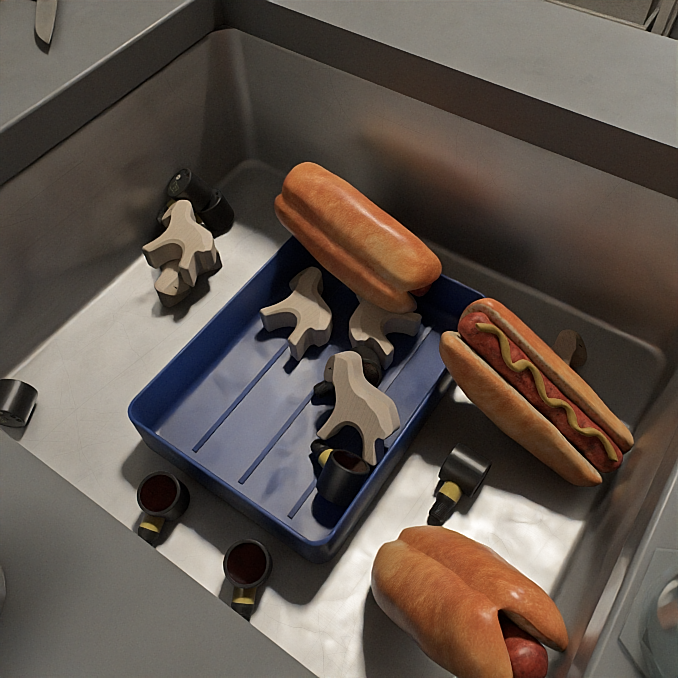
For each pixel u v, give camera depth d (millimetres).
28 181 463
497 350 434
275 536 442
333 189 499
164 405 496
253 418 500
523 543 444
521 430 439
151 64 507
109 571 267
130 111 511
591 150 434
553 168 462
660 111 419
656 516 274
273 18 516
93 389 522
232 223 621
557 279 537
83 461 487
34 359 540
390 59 477
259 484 470
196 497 469
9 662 249
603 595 282
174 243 546
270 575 437
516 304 557
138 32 487
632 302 508
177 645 250
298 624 419
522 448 483
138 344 545
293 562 441
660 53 453
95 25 494
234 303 513
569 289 537
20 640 253
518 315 551
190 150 591
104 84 479
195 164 605
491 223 535
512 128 458
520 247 536
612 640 247
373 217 488
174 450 438
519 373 435
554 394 437
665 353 519
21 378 530
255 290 531
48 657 250
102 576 266
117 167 527
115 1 512
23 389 493
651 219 445
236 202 636
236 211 630
